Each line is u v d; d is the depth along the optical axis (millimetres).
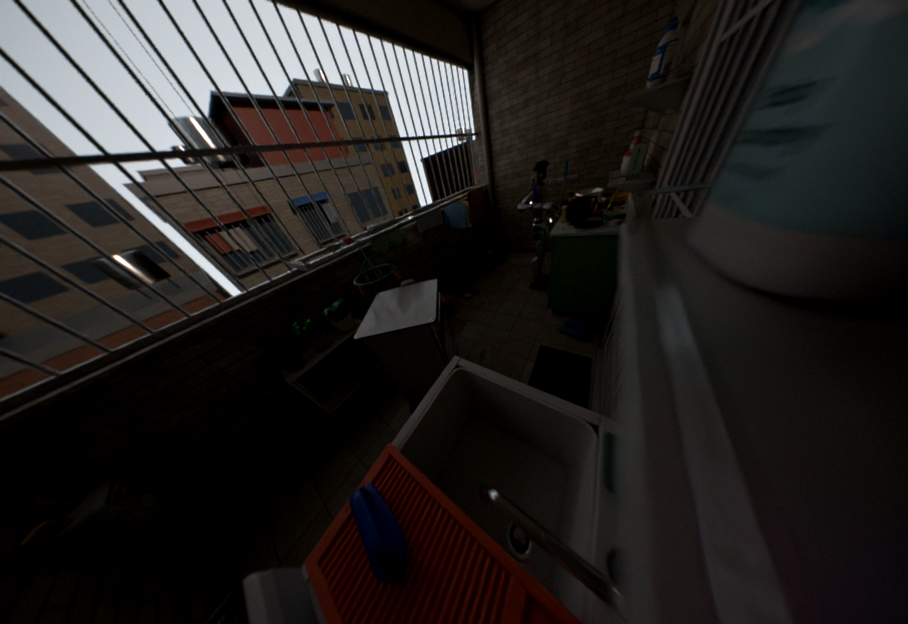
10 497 686
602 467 388
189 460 1015
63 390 719
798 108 85
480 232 3109
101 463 817
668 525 52
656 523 53
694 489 56
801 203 84
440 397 618
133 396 850
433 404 592
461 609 293
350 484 1173
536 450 666
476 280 2894
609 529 326
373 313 1082
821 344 78
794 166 85
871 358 71
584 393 1276
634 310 114
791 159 87
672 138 804
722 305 103
